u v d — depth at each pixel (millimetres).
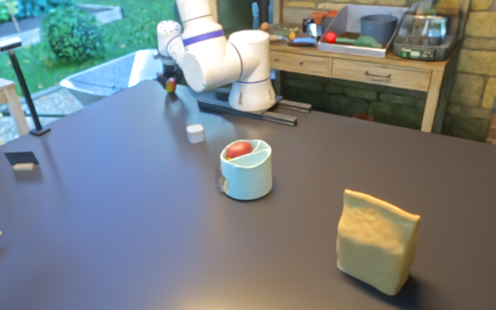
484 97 2247
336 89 2701
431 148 1400
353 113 2716
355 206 866
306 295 886
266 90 1654
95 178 1335
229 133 1568
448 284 894
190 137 1505
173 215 1148
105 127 1667
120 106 1851
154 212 1164
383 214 824
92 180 1325
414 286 893
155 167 1377
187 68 1512
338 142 1467
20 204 1229
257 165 1135
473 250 978
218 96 1899
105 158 1446
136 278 951
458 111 2360
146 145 1516
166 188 1266
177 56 1636
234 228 1088
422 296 869
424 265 944
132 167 1384
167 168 1368
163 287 924
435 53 1801
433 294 873
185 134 1579
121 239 1071
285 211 1140
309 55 2089
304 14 2536
